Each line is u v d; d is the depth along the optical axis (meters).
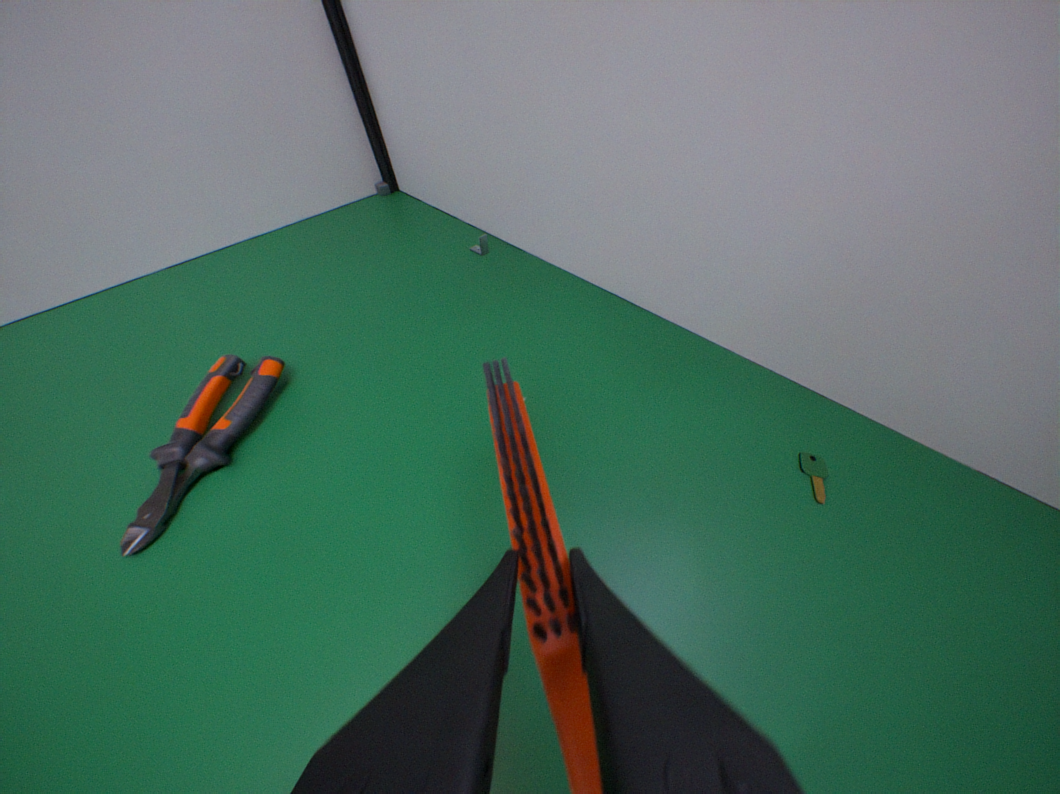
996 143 0.199
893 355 0.296
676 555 0.259
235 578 0.244
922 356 0.283
